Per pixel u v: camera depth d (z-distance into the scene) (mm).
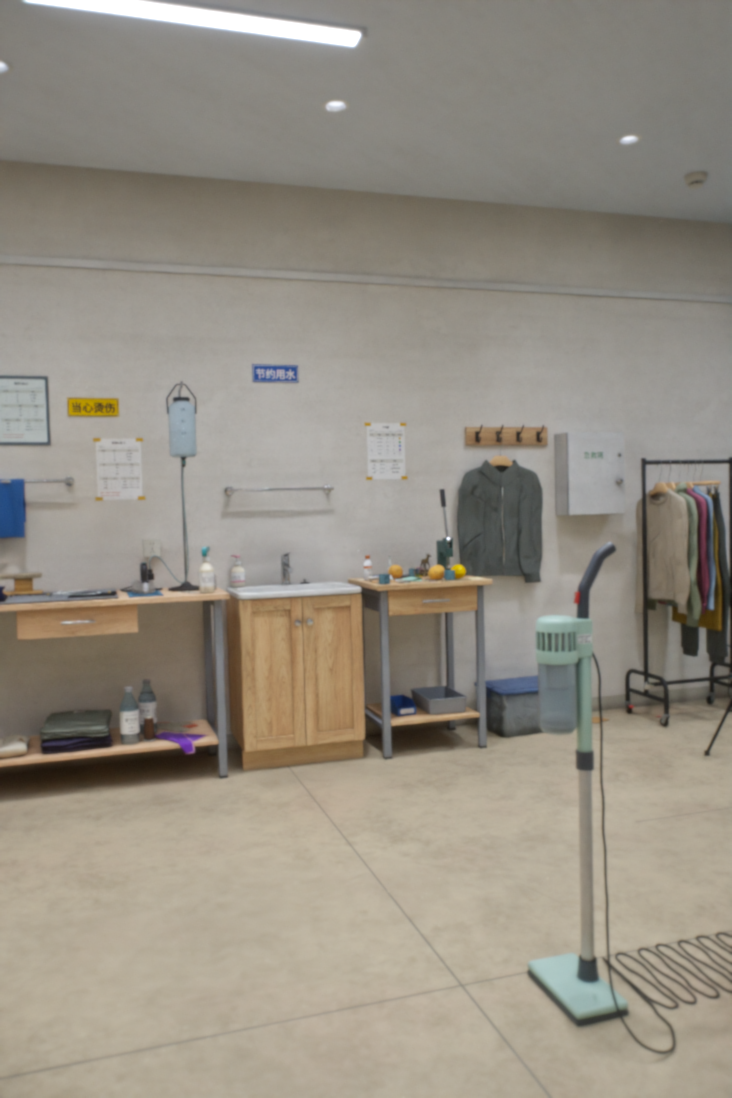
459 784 3817
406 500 4718
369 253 4606
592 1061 1895
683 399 5217
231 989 2220
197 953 2406
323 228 4528
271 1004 2147
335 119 3737
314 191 4507
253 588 4346
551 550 4990
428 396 4734
